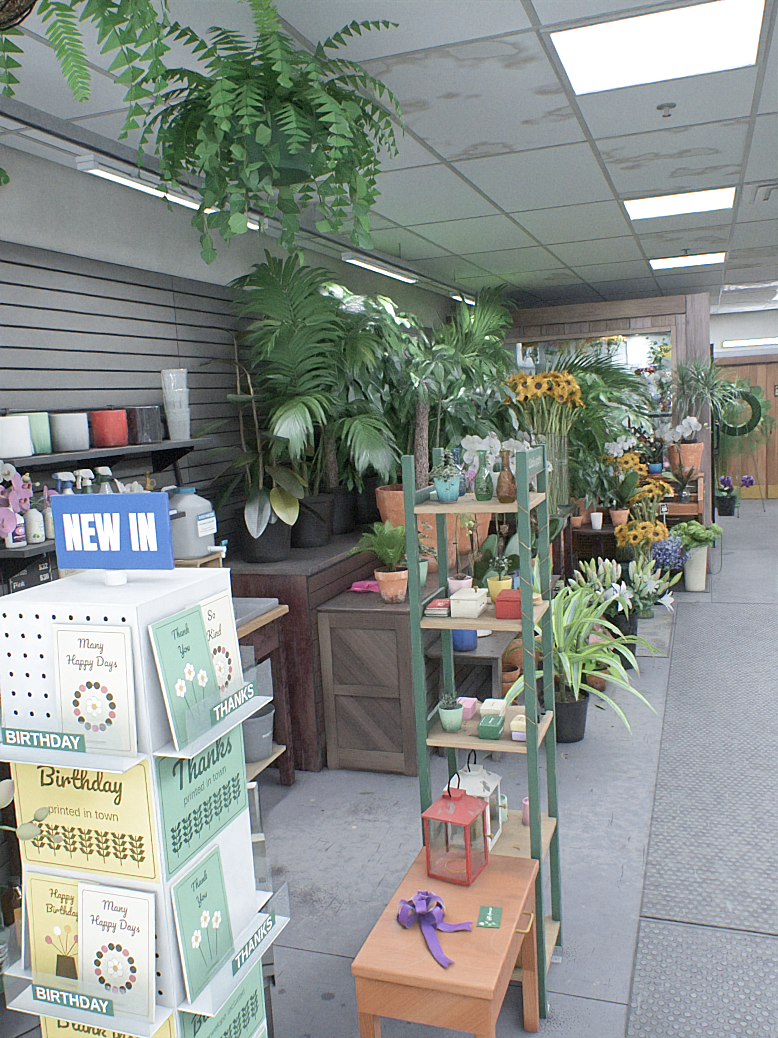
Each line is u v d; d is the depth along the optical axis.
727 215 5.373
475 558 4.496
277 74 2.140
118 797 1.076
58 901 1.125
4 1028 2.589
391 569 4.209
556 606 4.223
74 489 3.524
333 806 3.900
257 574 4.226
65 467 3.487
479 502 2.432
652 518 7.428
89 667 1.054
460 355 4.999
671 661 5.661
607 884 3.162
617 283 8.512
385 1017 2.543
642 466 7.578
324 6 2.251
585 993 2.596
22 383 3.260
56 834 1.118
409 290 7.630
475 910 2.193
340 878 3.304
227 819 1.215
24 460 2.934
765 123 3.496
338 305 4.727
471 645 4.239
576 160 3.892
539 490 2.582
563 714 4.413
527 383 5.767
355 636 4.160
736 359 12.878
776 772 3.974
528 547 2.320
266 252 4.146
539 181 4.239
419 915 2.159
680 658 5.714
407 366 6.310
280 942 2.929
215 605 1.182
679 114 3.317
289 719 4.125
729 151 3.889
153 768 1.056
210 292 4.510
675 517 7.724
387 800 3.929
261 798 4.022
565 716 4.414
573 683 4.137
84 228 3.625
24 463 2.934
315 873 3.349
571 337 8.337
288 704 4.116
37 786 1.117
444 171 3.951
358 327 4.670
